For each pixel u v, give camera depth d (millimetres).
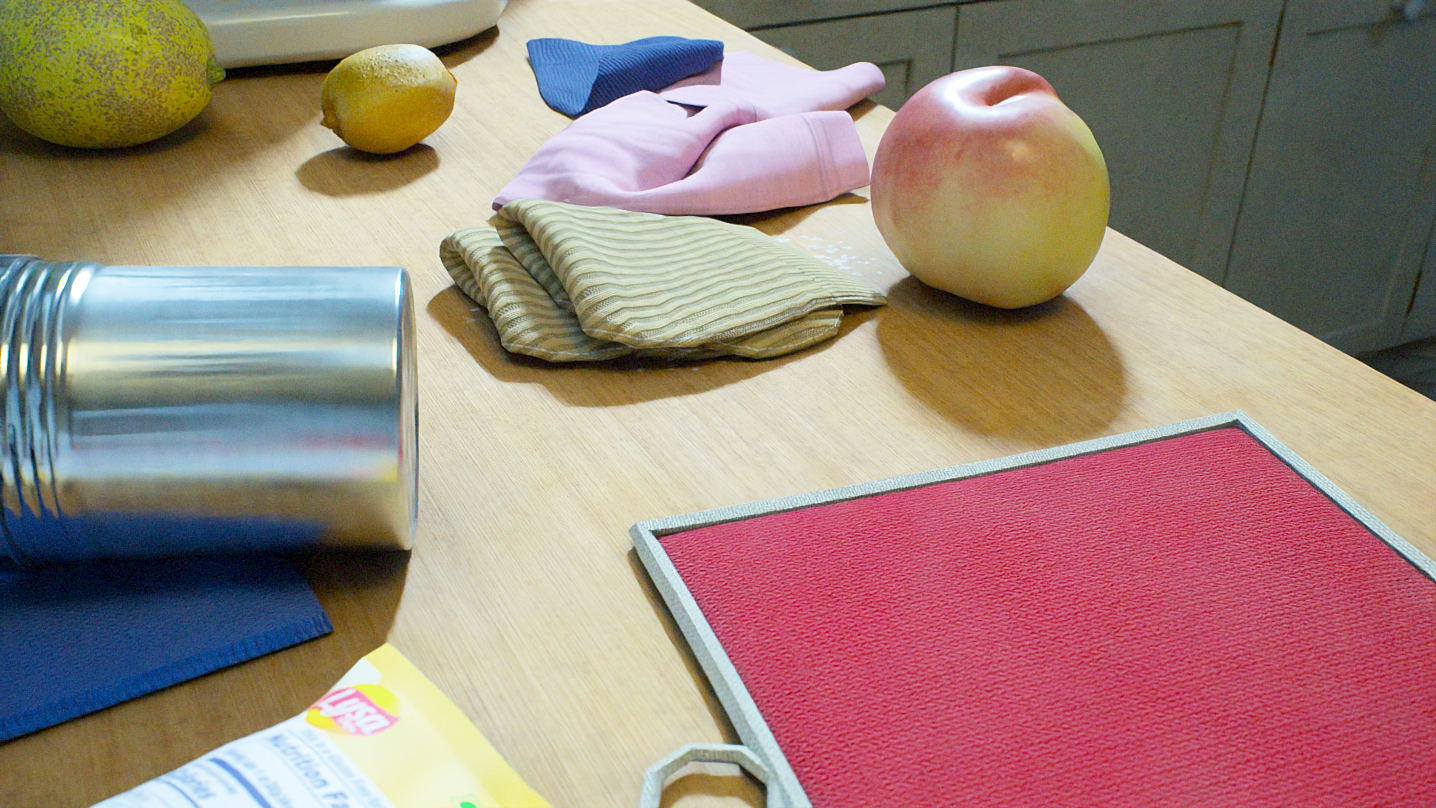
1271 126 1850
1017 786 292
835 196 580
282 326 324
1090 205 465
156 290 327
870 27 1484
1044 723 308
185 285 330
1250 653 329
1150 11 1659
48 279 325
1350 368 469
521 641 339
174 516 323
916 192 469
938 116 468
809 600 343
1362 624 340
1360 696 318
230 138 626
